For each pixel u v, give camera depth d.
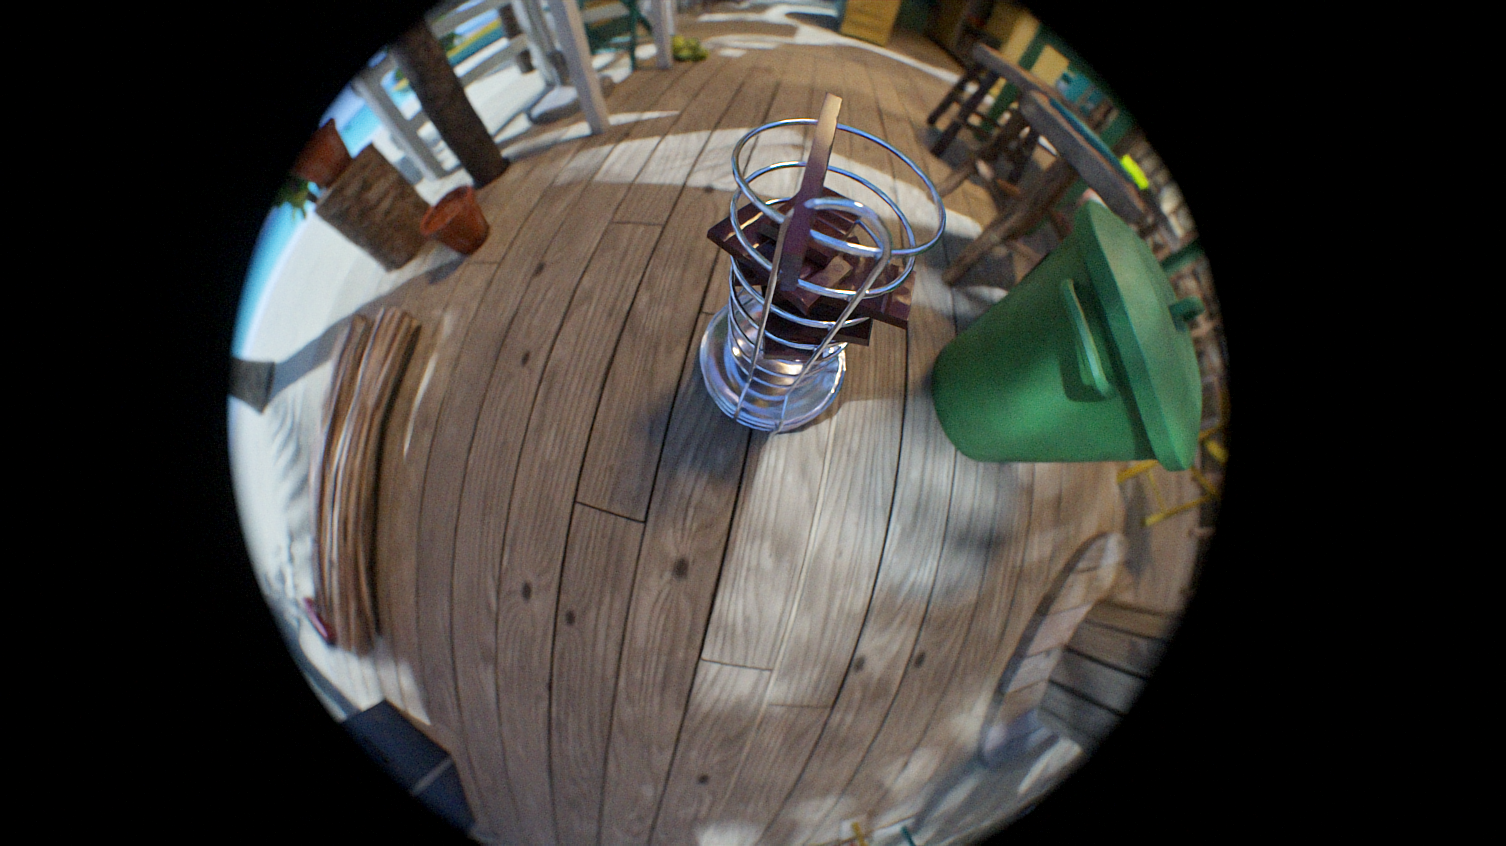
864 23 0.944
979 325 0.407
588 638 0.439
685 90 0.786
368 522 0.410
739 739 0.394
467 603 0.436
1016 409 0.322
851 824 0.289
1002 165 0.777
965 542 0.479
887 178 0.677
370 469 0.433
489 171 0.647
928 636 0.439
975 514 0.491
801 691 0.421
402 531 0.459
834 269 0.236
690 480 0.505
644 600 0.460
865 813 0.303
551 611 0.448
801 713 0.409
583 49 0.419
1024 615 0.433
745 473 0.509
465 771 0.289
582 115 0.765
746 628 0.452
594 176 0.668
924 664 0.424
